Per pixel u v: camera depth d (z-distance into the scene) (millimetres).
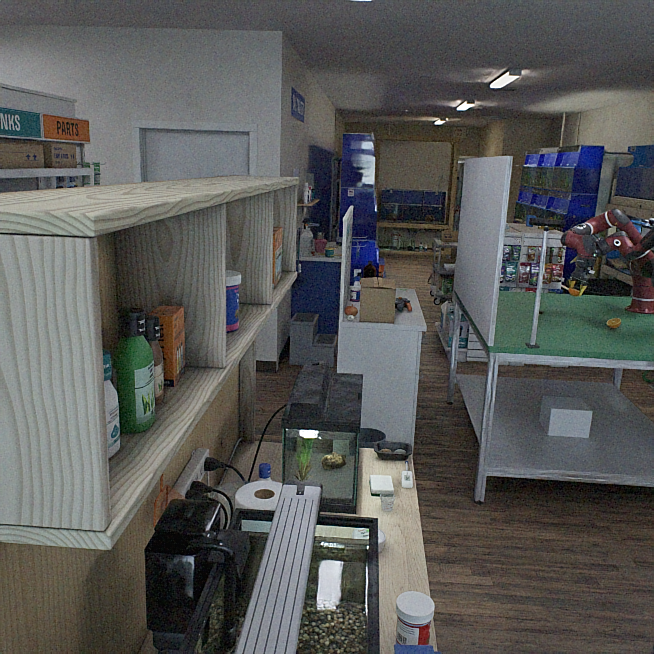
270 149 5166
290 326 5750
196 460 1543
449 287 8548
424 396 5167
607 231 7952
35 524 595
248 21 4638
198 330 1053
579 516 3454
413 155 13409
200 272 1029
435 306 8509
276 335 5542
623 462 3575
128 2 4197
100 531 595
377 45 5385
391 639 1301
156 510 1245
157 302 1046
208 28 4942
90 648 1017
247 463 2031
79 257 530
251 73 5035
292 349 5800
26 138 3382
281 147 5226
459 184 12926
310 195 6373
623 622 2651
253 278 1537
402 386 3792
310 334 5748
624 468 3503
